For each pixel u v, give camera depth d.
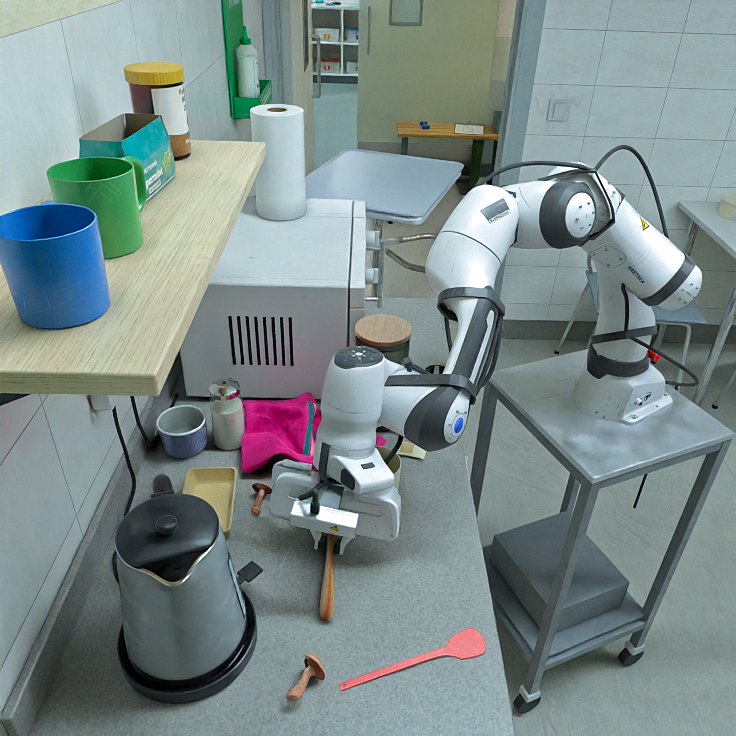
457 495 1.145
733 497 2.446
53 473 0.873
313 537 1.017
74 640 0.895
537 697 1.710
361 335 1.176
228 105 1.943
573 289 3.197
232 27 1.925
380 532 0.987
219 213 0.792
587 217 1.022
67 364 0.517
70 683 0.845
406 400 0.942
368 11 4.751
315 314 1.231
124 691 0.838
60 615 0.867
